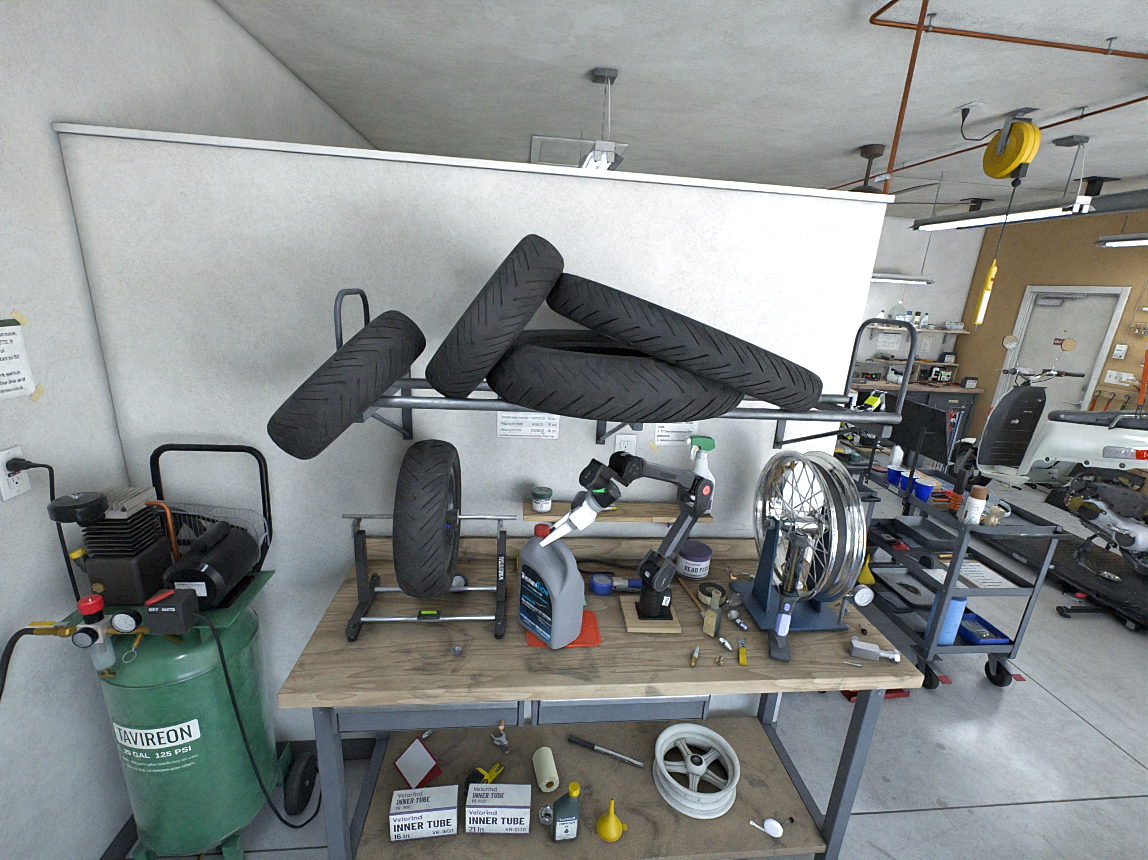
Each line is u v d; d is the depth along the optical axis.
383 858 1.461
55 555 1.333
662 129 3.167
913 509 3.194
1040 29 1.782
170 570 1.261
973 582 2.489
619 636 1.412
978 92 2.336
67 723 1.383
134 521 1.295
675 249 1.543
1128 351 4.562
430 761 1.707
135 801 1.372
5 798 1.218
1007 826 1.866
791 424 1.749
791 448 1.775
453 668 1.260
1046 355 5.320
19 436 1.228
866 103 2.548
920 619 2.704
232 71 2.078
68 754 1.389
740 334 1.639
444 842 1.512
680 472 1.382
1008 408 4.158
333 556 1.719
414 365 1.564
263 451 1.593
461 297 1.520
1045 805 1.954
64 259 1.336
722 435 1.735
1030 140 2.457
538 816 1.601
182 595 1.202
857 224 1.576
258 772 1.434
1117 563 3.492
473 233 1.473
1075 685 2.593
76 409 1.385
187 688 1.292
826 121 2.843
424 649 1.318
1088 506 3.495
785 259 1.585
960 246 6.029
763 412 1.211
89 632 1.168
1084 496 3.646
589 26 1.953
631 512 1.671
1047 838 1.832
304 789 1.764
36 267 1.260
